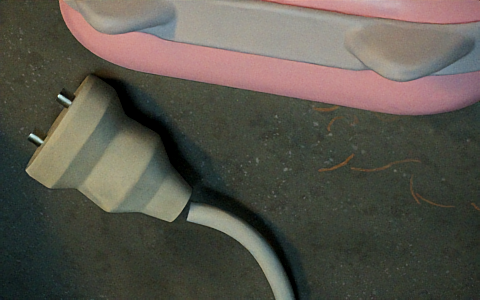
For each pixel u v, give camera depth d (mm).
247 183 319
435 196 305
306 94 188
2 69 318
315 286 337
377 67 167
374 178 306
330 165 308
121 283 358
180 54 188
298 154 308
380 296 332
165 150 307
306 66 183
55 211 347
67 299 370
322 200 316
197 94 305
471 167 296
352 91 183
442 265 319
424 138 294
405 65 165
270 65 184
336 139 302
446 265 318
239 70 187
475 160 294
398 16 173
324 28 174
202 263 343
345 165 306
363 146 301
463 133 290
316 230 323
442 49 169
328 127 300
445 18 173
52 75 315
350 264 328
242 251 336
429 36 170
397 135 296
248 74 187
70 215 346
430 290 325
